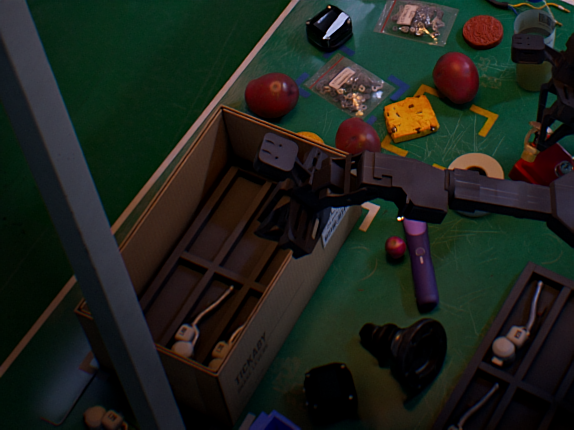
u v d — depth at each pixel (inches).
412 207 71.30
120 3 147.87
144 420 71.29
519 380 82.13
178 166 87.53
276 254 89.24
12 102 52.86
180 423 73.10
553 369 83.10
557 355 83.66
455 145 94.32
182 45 143.54
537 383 82.61
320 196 72.32
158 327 86.51
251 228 90.62
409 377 81.54
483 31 99.63
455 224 90.36
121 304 63.50
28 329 123.82
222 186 92.11
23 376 85.66
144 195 93.59
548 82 87.98
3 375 85.80
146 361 67.47
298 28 101.93
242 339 79.77
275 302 82.57
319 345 85.56
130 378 67.87
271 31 101.91
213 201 91.40
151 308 87.40
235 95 98.39
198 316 86.10
